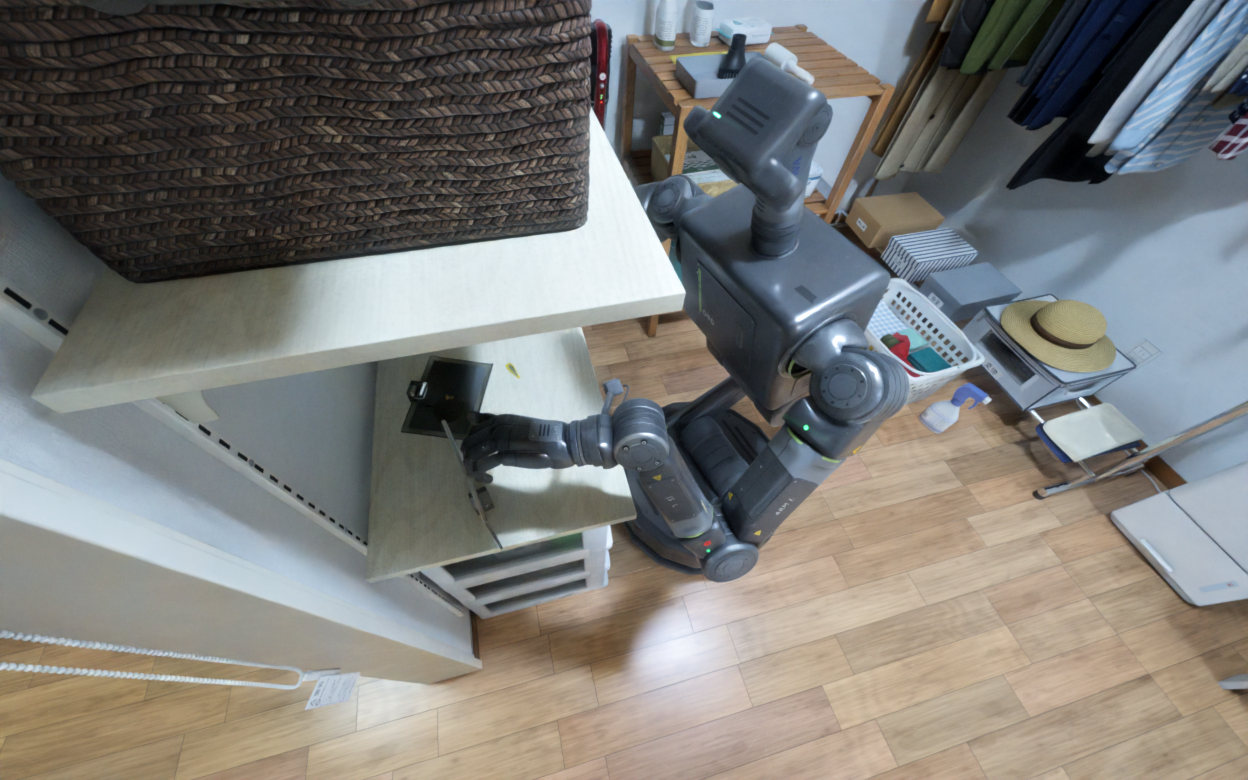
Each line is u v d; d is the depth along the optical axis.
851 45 1.778
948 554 1.463
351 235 0.324
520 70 0.266
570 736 1.167
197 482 0.390
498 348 0.902
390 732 1.163
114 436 0.322
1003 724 1.204
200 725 1.162
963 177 2.120
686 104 1.226
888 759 1.156
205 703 1.189
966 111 1.851
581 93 0.285
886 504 1.558
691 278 0.776
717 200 0.703
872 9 1.692
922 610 1.363
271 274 0.327
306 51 0.234
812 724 1.194
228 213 0.291
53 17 0.205
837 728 1.191
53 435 0.282
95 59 0.219
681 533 0.652
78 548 0.281
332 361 0.297
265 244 0.315
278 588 0.448
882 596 1.384
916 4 1.716
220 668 1.234
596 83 1.383
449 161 0.297
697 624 1.326
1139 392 1.650
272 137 0.262
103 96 0.231
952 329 1.682
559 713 1.195
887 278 0.582
